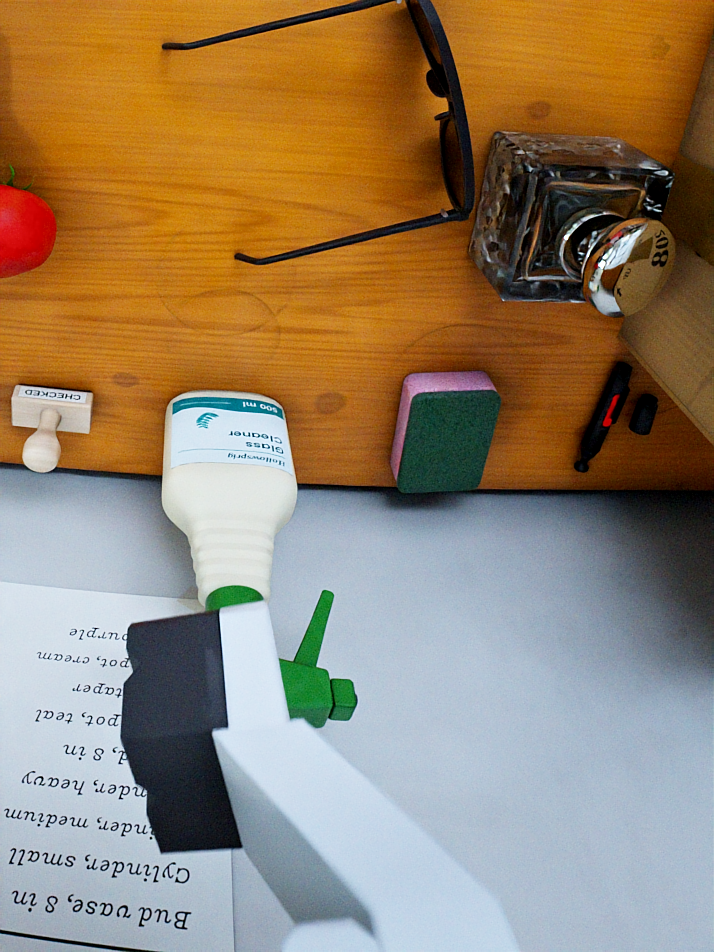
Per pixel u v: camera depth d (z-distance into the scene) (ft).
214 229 1.593
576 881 1.028
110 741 1.295
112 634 1.523
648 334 1.470
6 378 1.835
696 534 1.688
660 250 1.117
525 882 1.032
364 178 1.503
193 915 1.013
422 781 1.197
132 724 0.192
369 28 1.370
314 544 1.753
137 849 1.109
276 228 1.576
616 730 1.251
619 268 1.117
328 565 1.690
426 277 1.584
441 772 1.209
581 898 1.007
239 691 0.194
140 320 1.715
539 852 1.071
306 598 1.604
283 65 1.423
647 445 1.717
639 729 1.249
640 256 1.110
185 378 1.773
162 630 0.227
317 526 1.807
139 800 1.188
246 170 1.527
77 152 1.553
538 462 1.775
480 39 1.350
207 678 0.202
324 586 1.633
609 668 1.373
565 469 1.777
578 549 1.678
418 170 1.481
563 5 1.298
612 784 1.161
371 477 1.850
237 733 0.179
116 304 1.703
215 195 1.559
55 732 1.312
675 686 1.322
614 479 1.776
